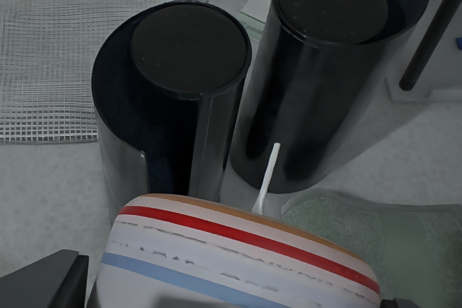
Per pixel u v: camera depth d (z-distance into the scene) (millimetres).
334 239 440
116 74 396
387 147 532
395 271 462
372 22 375
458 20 597
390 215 479
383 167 522
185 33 368
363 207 478
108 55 373
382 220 476
